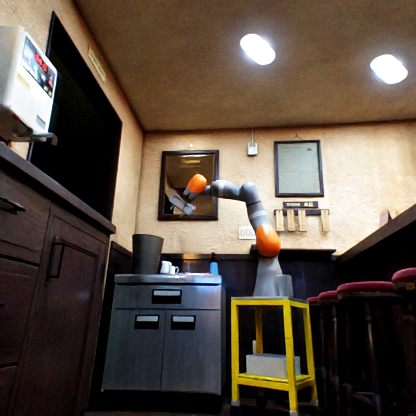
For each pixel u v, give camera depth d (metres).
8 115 1.289
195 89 2.815
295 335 2.713
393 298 1.482
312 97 2.891
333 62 2.523
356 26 2.241
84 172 4.694
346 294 1.589
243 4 2.093
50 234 0.988
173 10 2.142
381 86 2.769
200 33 2.293
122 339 2.264
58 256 1.042
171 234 3.082
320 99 2.916
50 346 1.010
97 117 3.425
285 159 3.185
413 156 3.091
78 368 1.176
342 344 2.501
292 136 3.268
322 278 2.826
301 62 2.521
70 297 1.113
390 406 1.387
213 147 3.318
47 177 0.930
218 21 2.204
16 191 0.843
